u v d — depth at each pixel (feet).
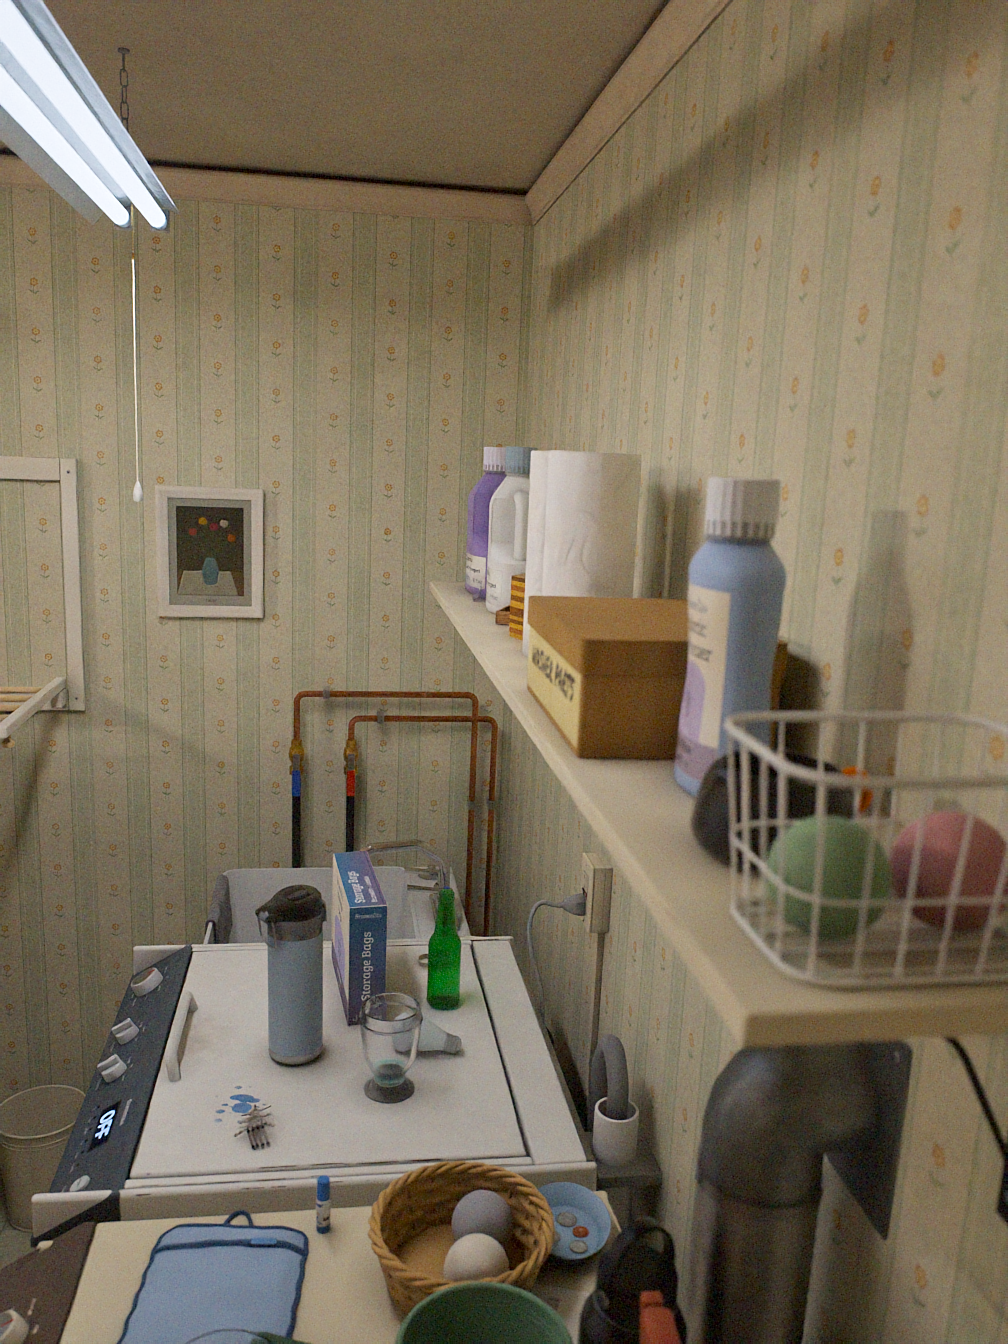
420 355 8.117
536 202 7.710
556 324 7.204
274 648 8.394
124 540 8.058
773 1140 2.826
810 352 3.329
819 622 3.250
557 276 7.187
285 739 8.553
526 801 8.124
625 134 5.509
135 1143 4.527
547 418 7.477
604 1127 4.714
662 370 4.845
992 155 2.401
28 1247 8.129
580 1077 6.275
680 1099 4.482
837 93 3.157
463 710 8.729
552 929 7.118
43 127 4.191
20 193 7.479
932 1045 2.608
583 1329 2.895
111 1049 5.486
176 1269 3.764
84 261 7.631
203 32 5.152
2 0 3.011
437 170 7.496
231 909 8.383
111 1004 8.775
